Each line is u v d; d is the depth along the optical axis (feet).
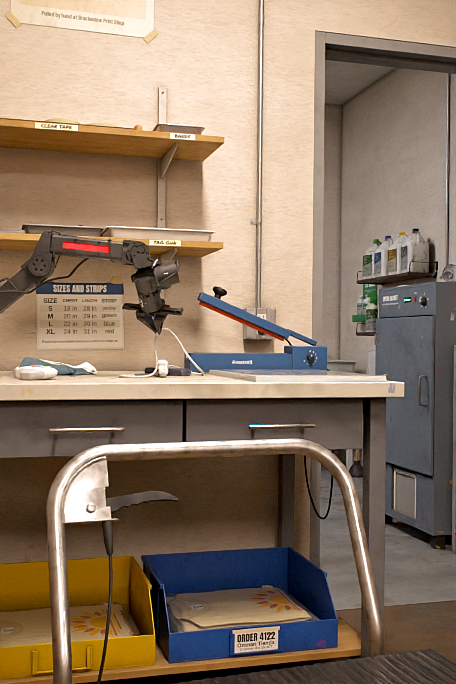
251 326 8.499
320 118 9.421
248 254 9.190
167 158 8.560
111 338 8.779
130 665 6.567
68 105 8.657
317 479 9.427
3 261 8.487
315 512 9.422
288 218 9.315
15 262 8.519
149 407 6.379
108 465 8.783
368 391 6.729
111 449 3.348
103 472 3.311
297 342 9.349
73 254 6.939
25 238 7.643
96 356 8.745
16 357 8.525
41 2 8.574
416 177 18.342
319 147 9.419
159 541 8.933
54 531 3.140
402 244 17.757
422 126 18.102
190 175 9.010
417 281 18.252
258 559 8.165
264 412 6.629
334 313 22.361
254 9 9.199
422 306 13.406
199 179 9.038
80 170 8.693
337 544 13.290
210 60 9.066
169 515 8.962
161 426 6.405
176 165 8.968
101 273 8.756
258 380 6.589
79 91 8.687
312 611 7.586
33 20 8.553
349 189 21.864
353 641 7.189
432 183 17.658
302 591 7.840
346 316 21.972
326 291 22.296
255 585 8.158
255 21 9.203
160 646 7.003
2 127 7.643
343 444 6.813
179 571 7.952
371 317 19.438
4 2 8.480
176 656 6.666
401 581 11.258
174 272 6.988
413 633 9.259
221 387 6.397
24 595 7.564
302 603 7.837
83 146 8.358
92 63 8.722
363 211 21.006
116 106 8.792
